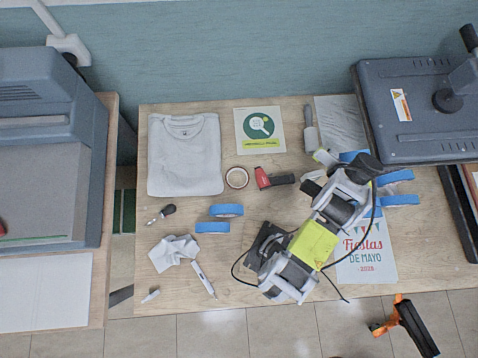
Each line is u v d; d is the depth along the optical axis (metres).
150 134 0.912
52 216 0.606
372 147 0.753
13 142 0.640
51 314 0.688
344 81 0.955
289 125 0.976
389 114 0.742
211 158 0.886
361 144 0.957
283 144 0.952
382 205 0.826
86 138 0.693
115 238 1.446
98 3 0.588
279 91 0.987
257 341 1.468
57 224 0.601
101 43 0.699
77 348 1.444
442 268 0.835
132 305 1.511
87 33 0.664
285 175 0.881
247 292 0.805
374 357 1.455
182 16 0.637
